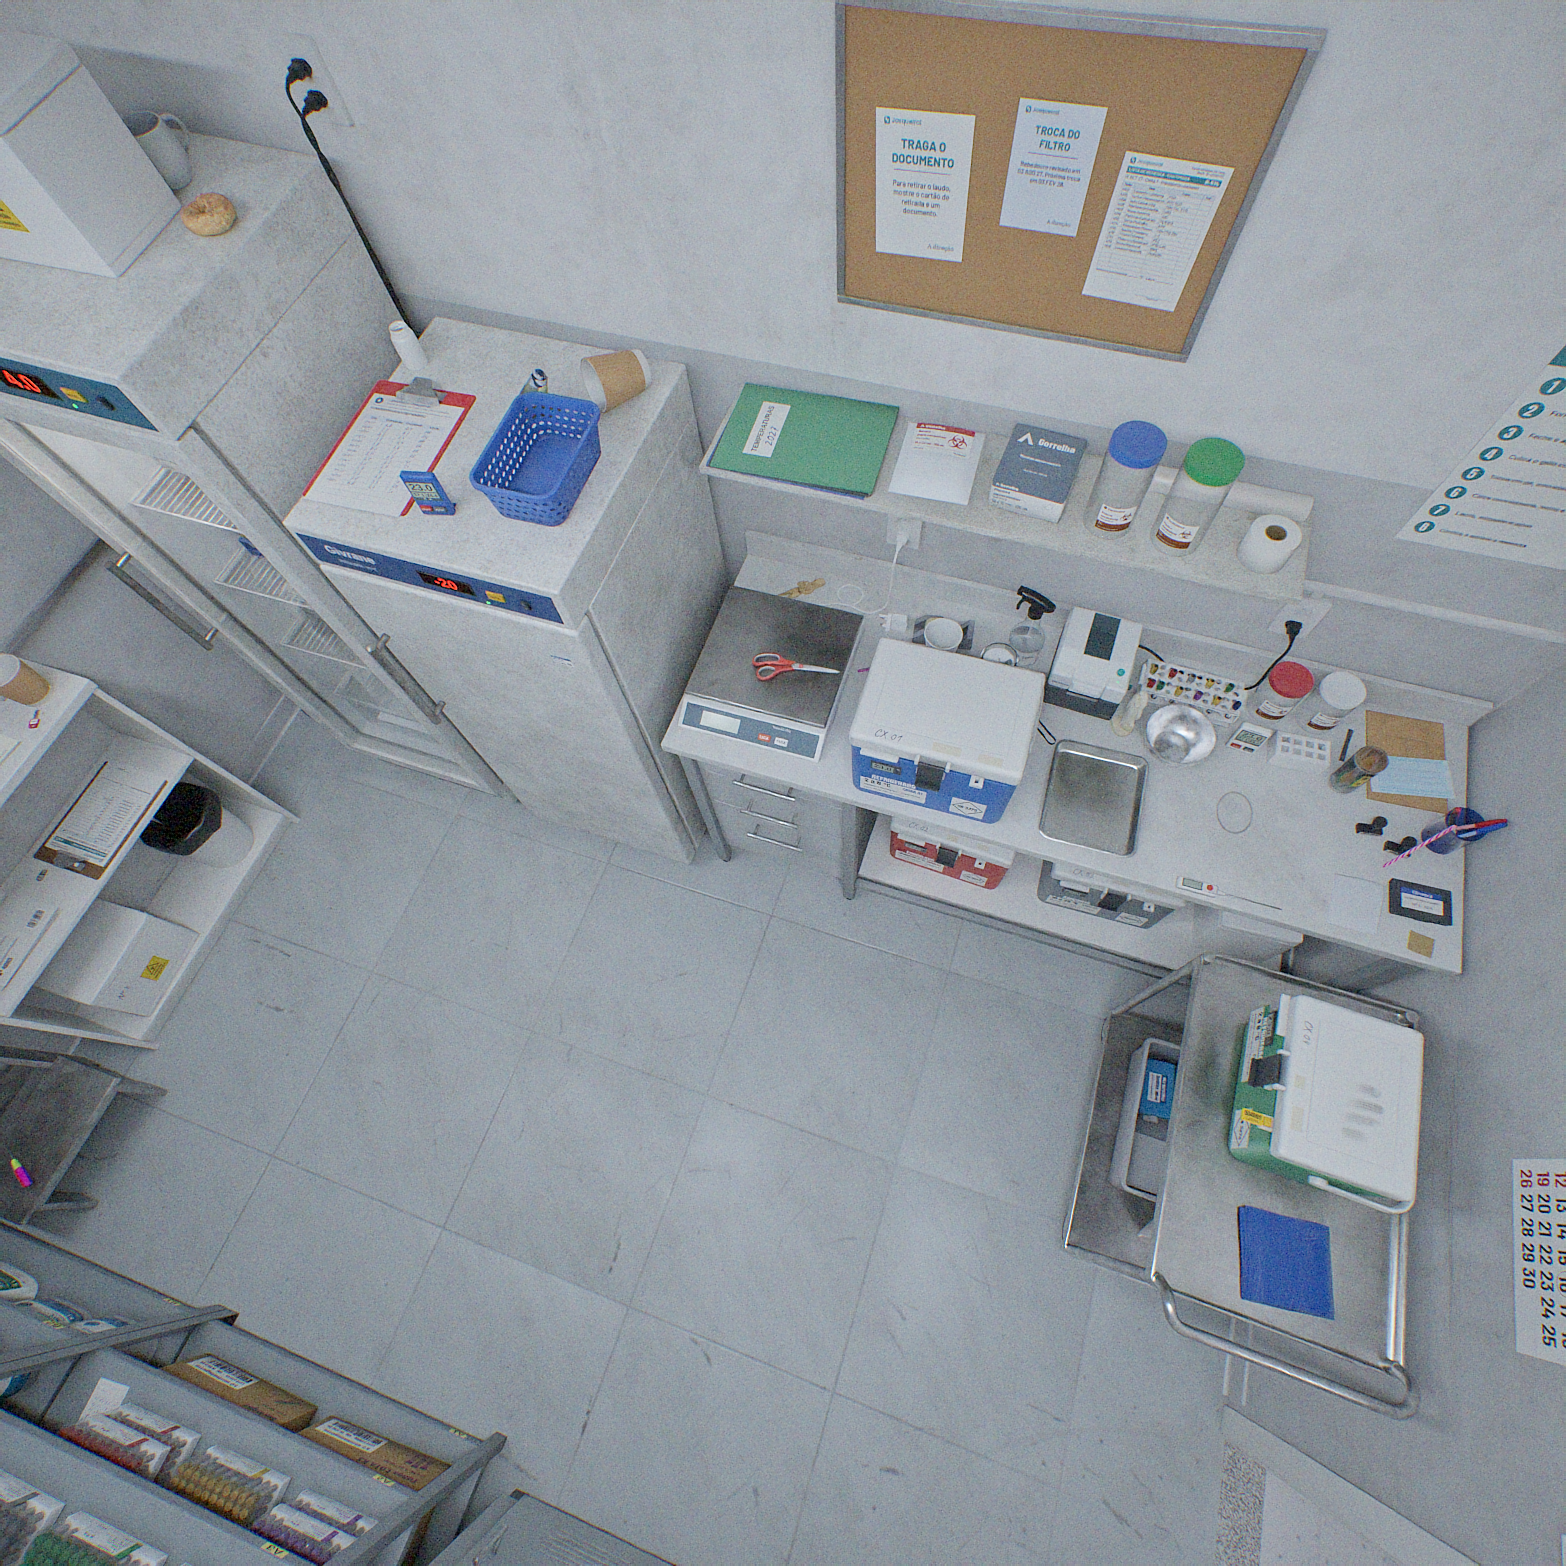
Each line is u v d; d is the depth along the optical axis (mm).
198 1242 2472
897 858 2632
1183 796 1920
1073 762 1969
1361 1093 1485
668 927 2791
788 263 1514
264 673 2489
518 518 1571
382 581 1700
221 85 1583
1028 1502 2117
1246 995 1798
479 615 1677
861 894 2802
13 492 2161
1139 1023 2436
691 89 1312
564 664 1749
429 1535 2062
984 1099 2516
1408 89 1052
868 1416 2207
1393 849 1823
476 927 2827
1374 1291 1565
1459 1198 1583
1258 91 1086
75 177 1370
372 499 1621
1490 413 1351
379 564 1628
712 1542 2119
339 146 1609
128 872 2751
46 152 1328
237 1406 2051
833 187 1371
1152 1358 2225
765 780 2168
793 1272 2354
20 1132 2388
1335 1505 1670
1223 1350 1469
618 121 1392
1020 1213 2384
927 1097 2527
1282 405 1447
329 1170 2533
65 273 1474
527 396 1590
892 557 2130
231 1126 2602
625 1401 2250
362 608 1835
